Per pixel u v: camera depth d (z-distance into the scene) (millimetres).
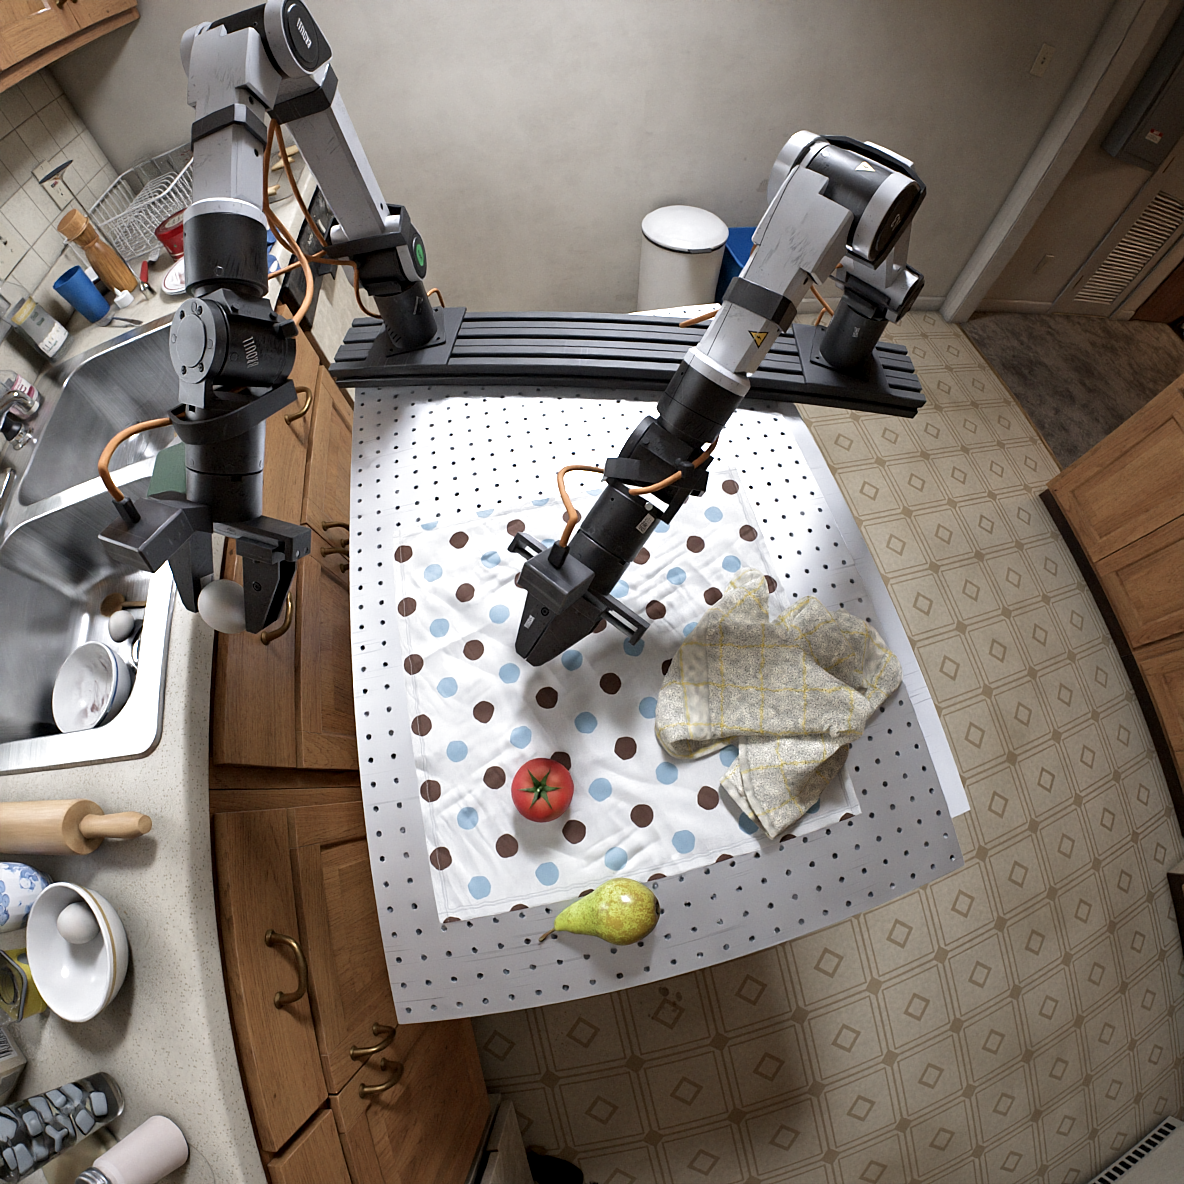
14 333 598
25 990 260
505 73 954
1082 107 957
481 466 584
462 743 456
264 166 317
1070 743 1223
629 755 451
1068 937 995
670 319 632
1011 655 1345
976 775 1207
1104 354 1983
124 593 676
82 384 675
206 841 396
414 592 518
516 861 414
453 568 529
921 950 1031
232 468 290
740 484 569
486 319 642
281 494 703
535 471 579
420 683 479
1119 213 1442
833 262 286
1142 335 2108
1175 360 2041
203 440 269
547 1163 839
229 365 259
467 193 1249
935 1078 882
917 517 1545
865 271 438
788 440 597
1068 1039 869
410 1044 633
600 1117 898
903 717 459
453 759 450
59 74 548
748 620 477
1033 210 1380
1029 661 1335
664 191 1365
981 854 1119
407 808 432
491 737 458
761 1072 933
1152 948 934
